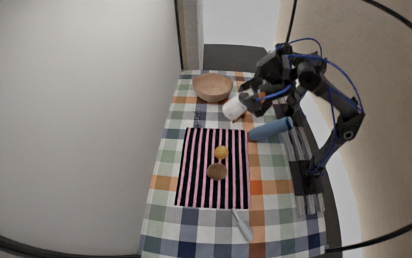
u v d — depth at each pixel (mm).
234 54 3402
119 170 461
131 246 486
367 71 1079
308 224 567
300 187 656
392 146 777
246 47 3702
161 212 652
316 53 637
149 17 568
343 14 1185
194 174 764
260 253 520
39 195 163
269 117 991
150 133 733
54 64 191
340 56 1525
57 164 218
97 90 338
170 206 671
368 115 1157
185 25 1328
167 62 923
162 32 762
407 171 522
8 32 70
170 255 532
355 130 351
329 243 1040
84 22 236
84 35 250
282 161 791
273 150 837
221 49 3583
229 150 843
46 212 170
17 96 123
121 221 445
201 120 986
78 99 274
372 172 1046
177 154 841
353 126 348
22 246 83
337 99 337
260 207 651
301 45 2527
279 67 374
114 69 400
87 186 305
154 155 797
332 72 1777
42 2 109
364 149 1222
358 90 1294
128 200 509
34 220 137
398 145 690
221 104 1072
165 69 897
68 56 222
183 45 1499
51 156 204
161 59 806
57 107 217
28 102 147
